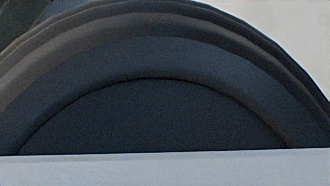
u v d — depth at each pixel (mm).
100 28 112
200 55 112
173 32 112
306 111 114
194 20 118
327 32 382
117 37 110
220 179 72
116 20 115
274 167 74
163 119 113
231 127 114
